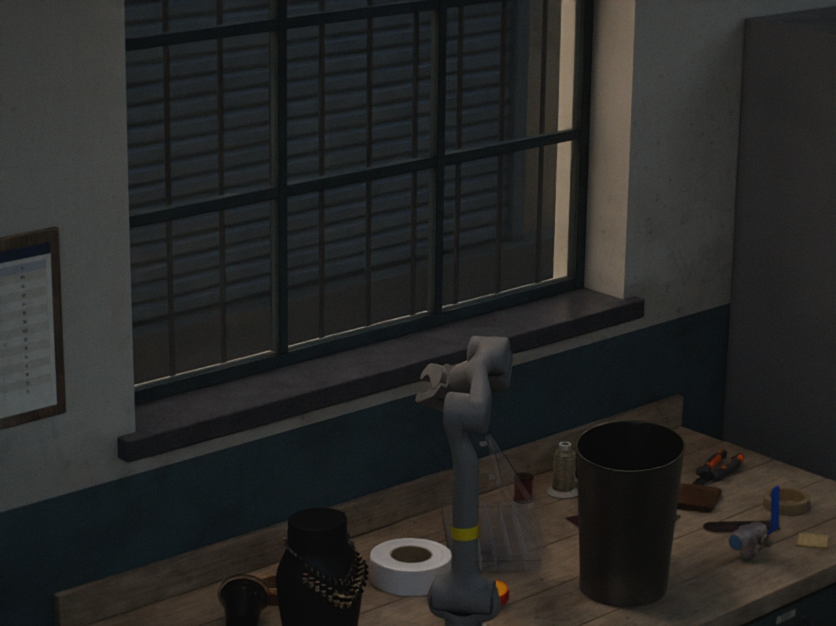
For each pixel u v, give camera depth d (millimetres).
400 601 3884
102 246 3619
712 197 4717
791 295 4699
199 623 3780
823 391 4680
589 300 4578
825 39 4483
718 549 4125
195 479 3886
